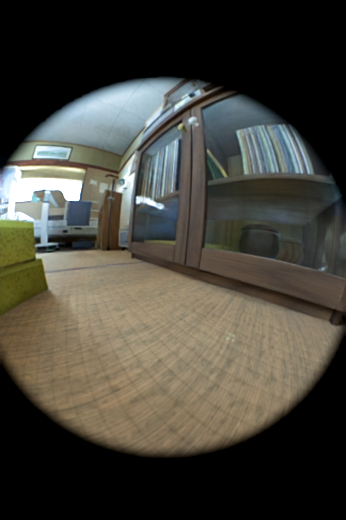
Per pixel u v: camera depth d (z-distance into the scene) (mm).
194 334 99
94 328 89
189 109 134
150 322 114
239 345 77
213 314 133
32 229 88
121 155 1678
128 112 574
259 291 170
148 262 463
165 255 329
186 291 206
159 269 366
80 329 82
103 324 98
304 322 76
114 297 159
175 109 156
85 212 1042
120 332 93
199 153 182
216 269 213
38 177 756
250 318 117
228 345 80
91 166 1383
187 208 246
